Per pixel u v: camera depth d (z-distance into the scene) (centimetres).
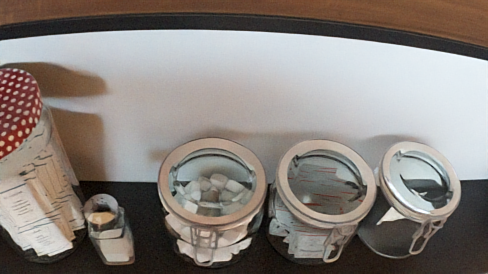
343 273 36.8
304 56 30.4
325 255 32.7
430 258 38.1
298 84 32.7
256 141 38.3
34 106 24.5
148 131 36.5
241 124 36.4
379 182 35.3
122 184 42.3
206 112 34.9
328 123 36.7
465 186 45.4
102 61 29.7
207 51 29.7
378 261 37.8
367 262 37.7
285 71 31.6
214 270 36.3
